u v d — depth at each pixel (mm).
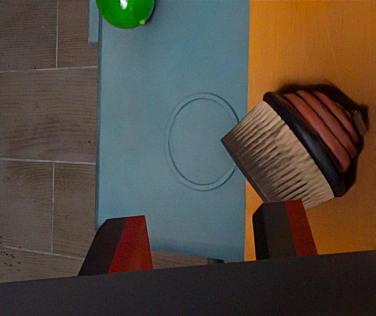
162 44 948
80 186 2018
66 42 2055
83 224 2010
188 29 924
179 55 932
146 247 175
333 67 525
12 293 115
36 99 2125
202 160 909
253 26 564
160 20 950
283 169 482
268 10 557
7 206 2194
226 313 101
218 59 897
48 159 2093
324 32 529
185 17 927
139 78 970
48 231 2090
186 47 925
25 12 2156
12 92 2186
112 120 997
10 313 110
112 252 158
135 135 973
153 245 958
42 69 2112
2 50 2215
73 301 110
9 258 2187
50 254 2085
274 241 150
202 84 910
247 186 566
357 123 497
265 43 558
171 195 937
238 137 498
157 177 950
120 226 172
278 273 108
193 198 916
